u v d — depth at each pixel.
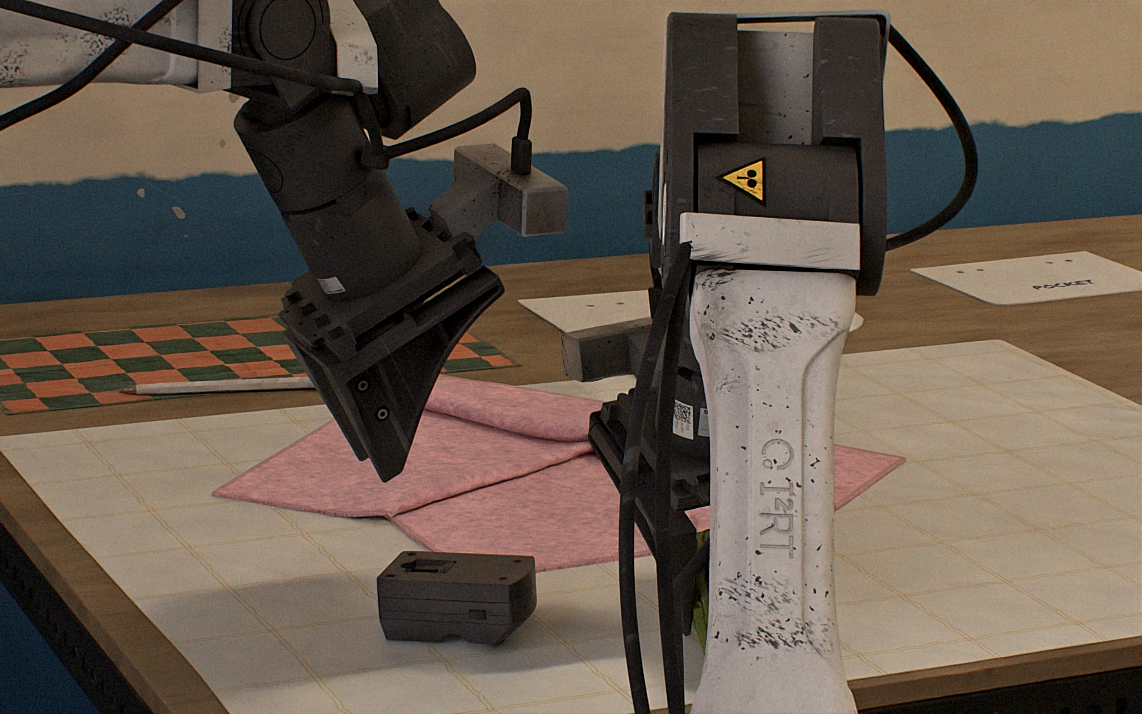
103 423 1.935
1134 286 2.383
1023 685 1.582
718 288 1.174
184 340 2.134
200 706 1.479
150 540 1.714
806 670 1.120
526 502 1.796
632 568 1.099
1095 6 2.633
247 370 2.063
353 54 1.401
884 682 1.541
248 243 2.346
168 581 1.649
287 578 1.660
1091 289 2.368
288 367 2.074
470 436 1.923
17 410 1.954
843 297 1.174
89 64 1.336
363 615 1.608
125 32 1.230
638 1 2.437
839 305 1.173
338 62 1.398
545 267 2.385
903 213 2.605
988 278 2.392
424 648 1.563
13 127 2.239
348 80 1.358
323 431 1.923
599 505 1.795
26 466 1.839
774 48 1.257
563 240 2.467
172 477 1.828
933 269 2.416
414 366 1.492
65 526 1.733
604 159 2.463
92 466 1.844
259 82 1.385
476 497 1.802
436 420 1.954
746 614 1.129
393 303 1.458
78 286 2.295
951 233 2.551
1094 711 2.854
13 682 2.361
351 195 1.438
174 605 1.613
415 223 1.508
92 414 1.953
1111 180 2.692
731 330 1.168
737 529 1.141
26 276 2.275
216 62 1.249
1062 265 2.444
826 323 1.169
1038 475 1.890
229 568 1.673
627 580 1.097
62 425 1.928
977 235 2.547
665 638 1.109
